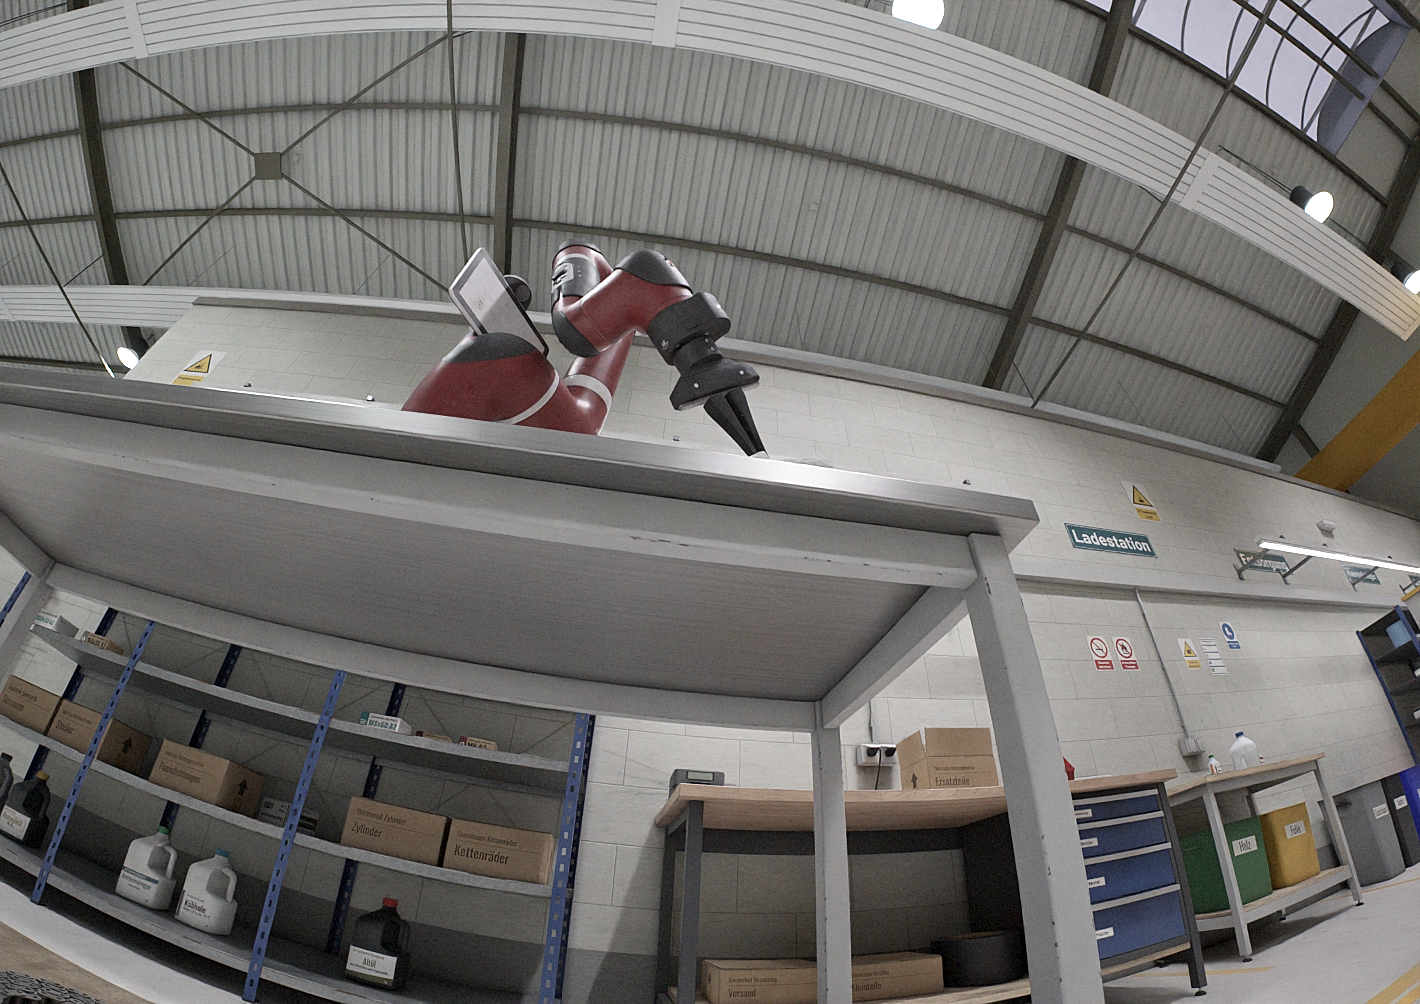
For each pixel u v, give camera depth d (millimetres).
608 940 1805
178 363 3323
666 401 3786
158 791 1313
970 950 1495
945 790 1622
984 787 1639
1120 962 1292
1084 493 3925
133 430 457
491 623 749
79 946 838
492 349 803
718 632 728
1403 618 3011
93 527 652
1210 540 3865
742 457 513
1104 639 3058
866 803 1585
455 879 1409
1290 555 3969
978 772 1835
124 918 1034
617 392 3770
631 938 1823
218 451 463
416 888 1791
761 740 2437
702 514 513
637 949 1798
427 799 2025
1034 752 396
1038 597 3202
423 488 481
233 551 658
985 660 479
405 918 1707
